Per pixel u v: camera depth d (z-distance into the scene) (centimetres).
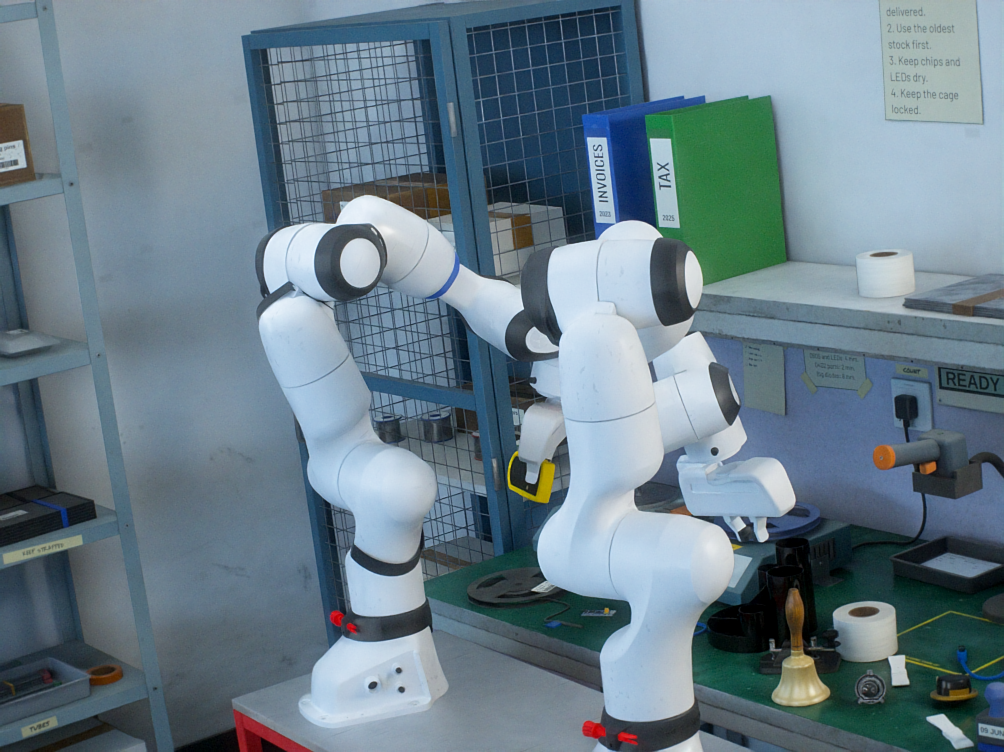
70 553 454.5
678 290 236.1
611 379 233.3
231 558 480.3
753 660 300.7
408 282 294.2
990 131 321.1
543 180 413.5
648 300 237.2
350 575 295.6
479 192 362.6
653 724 243.7
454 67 357.0
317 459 292.8
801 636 282.8
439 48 355.0
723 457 285.1
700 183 346.1
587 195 403.3
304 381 282.9
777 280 345.8
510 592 342.1
